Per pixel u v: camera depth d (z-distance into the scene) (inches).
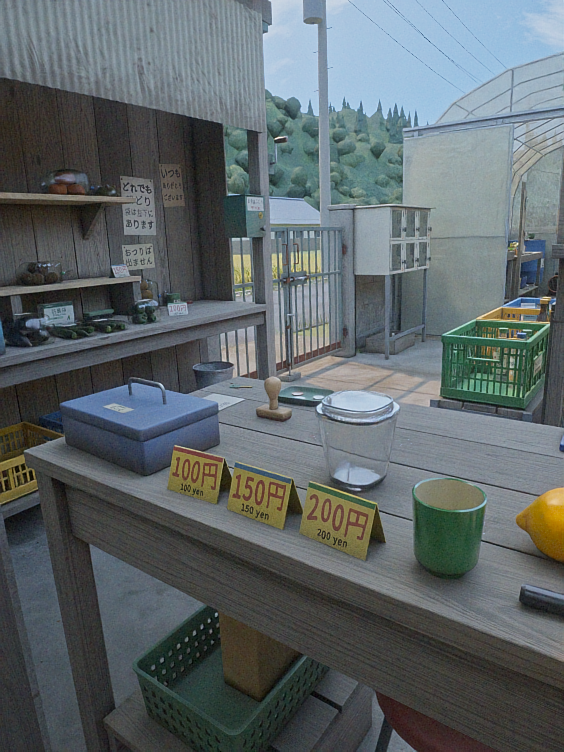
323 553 21.06
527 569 19.45
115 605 60.49
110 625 57.26
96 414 30.68
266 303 104.03
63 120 85.36
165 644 39.07
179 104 77.62
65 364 70.44
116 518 30.25
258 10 91.87
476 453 29.98
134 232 99.66
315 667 38.84
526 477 26.78
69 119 86.18
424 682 19.77
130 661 52.11
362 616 20.87
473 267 208.86
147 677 35.56
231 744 31.62
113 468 29.89
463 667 18.59
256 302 105.12
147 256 102.87
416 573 19.55
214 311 95.87
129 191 97.59
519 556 20.27
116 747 37.92
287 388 42.86
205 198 109.86
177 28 75.58
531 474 27.09
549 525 19.00
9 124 78.46
